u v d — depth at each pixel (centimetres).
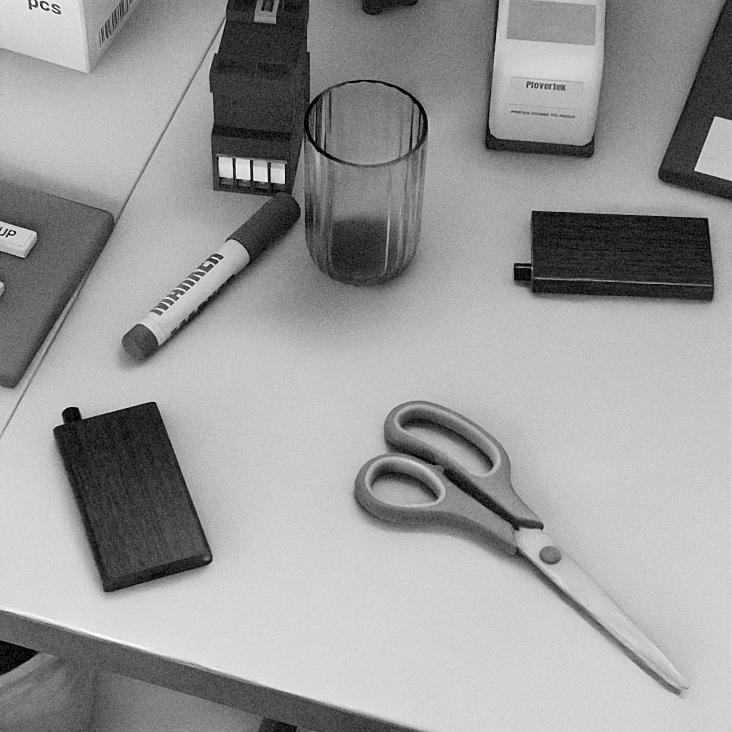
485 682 100.2
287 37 116.8
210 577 103.6
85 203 119.5
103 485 105.6
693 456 109.1
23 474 107.3
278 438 109.2
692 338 114.1
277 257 117.2
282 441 109.1
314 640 101.5
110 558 102.9
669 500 107.2
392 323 114.3
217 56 114.7
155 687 182.5
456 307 115.2
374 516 106.2
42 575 103.5
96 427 107.9
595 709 99.4
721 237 118.9
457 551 105.0
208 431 109.4
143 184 120.5
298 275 116.4
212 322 114.1
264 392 111.1
